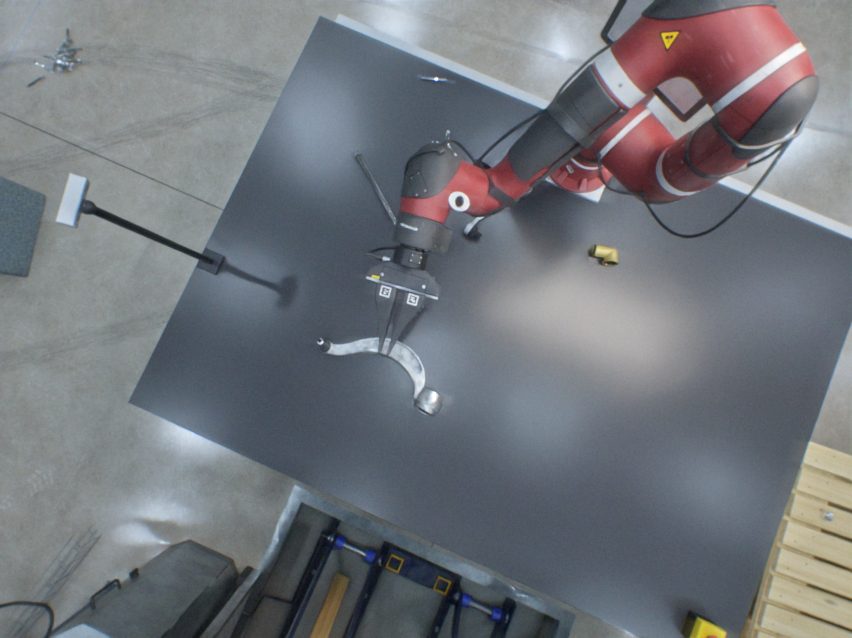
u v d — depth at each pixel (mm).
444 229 759
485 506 1203
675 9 538
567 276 1260
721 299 1255
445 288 1257
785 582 1566
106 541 1881
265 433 1219
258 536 1884
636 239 1271
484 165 818
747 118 544
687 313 1251
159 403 1226
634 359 1239
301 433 1219
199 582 1650
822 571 1570
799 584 1570
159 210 2011
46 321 1965
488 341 1243
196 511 1892
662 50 564
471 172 745
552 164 722
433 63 1318
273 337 1243
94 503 1895
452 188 725
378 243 1268
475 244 1268
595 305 1253
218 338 1243
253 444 1217
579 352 1241
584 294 1256
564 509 1202
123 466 1909
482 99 1308
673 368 1237
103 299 1974
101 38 2086
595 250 1263
